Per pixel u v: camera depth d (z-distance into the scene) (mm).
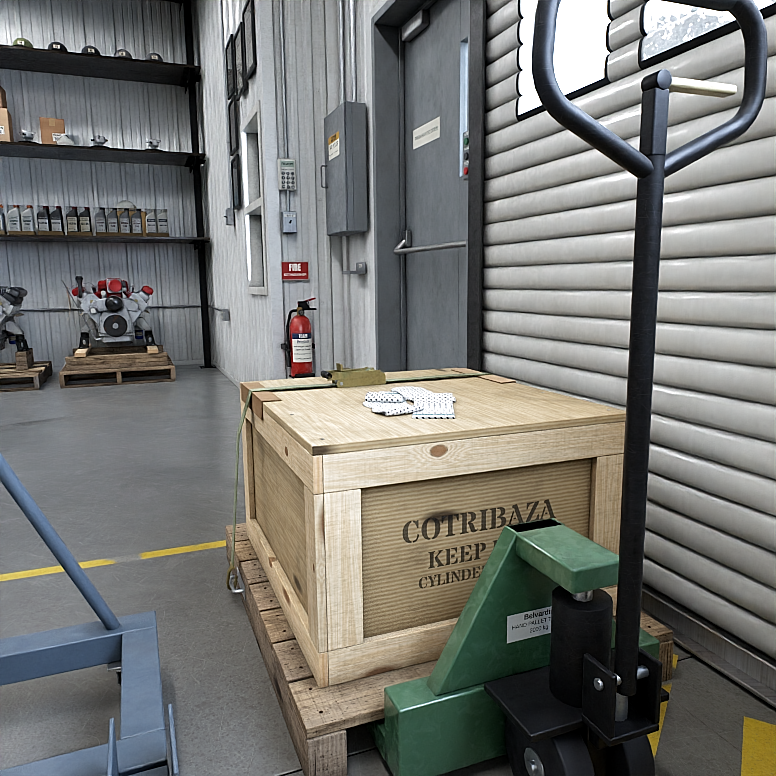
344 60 3597
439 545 1259
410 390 1649
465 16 2681
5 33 5892
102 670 1440
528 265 2049
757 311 1295
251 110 3946
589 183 1736
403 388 1682
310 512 1158
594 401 1787
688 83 804
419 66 3115
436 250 3080
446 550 1266
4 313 5415
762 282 1283
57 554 1188
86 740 1220
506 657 1109
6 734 1240
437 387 1714
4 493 2677
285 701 1241
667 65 1465
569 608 973
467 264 2479
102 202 6376
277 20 3615
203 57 6008
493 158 2174
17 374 5272
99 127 6267
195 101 6211
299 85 3716
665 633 1362
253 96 3971
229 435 3647
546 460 1302
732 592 1399
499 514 1300
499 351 2225
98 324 5671
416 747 1055
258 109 3750
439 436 1204
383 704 1142
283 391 1680
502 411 1390
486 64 2190
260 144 3779
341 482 1144
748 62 848
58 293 6349
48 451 3345
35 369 5621
